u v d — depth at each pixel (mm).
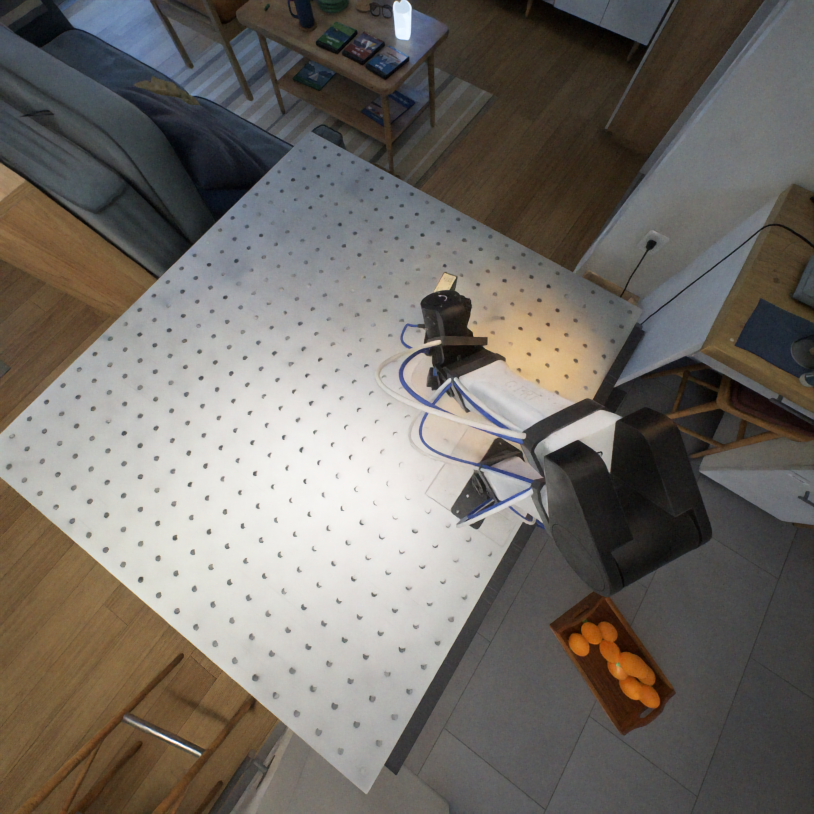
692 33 1357
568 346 673
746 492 1248
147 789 1111
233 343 672
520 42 2050
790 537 1319
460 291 704
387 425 630
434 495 588
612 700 1162
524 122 1881
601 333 680
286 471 607
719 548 1308
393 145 1827
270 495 596
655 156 1693
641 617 1245
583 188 1762
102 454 614
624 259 1298
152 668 1199
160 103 918
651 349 1005
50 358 1506
